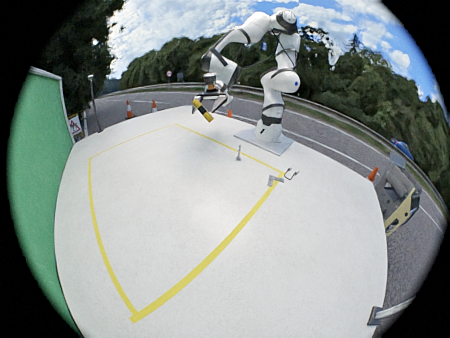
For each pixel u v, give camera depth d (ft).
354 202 1.250
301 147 2.379
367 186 1.554
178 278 0.621
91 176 1.169
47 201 0.458
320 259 0.745
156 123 2.795
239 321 0.430
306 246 0.853
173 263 0.697
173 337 0.277
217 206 1.141
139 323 0.282
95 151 1.652
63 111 1.238
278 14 0.905
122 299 0.372
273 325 0.391
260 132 2.298
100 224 0.751
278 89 1.761
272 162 1.810
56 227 0.451
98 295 0.294
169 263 0.691
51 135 0.750
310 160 1.996
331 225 1.002
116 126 2.689
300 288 0.584
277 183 1.457
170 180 1.336
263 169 1.653
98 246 0.596
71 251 0.412
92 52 6.412
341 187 1.486
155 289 0.520
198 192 1.249
